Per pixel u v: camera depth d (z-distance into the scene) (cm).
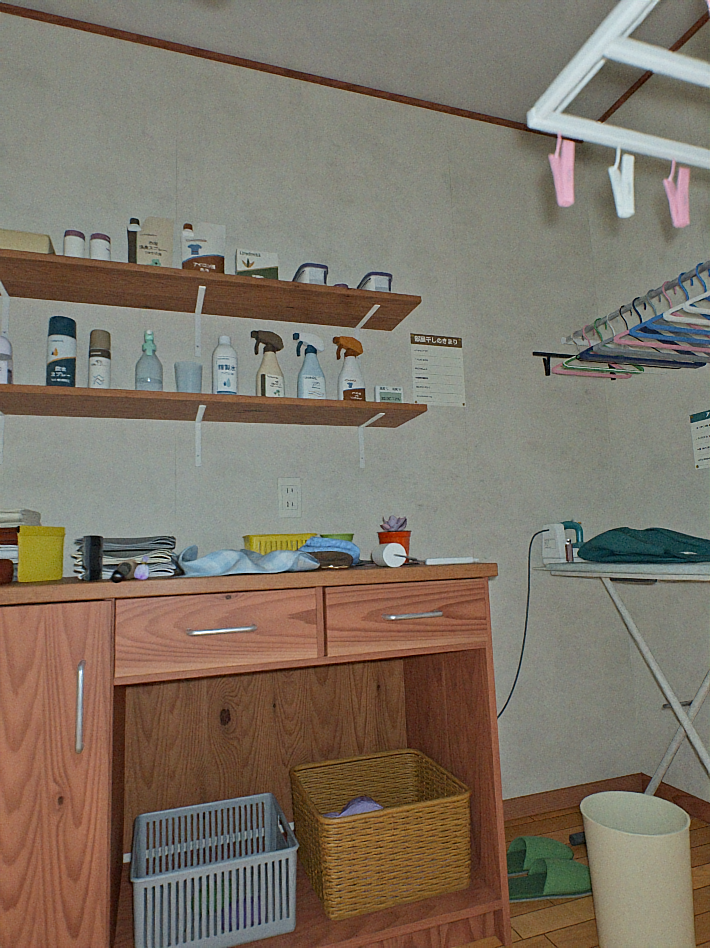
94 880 100.3
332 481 178.2
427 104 207.2
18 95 164.1
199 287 154.0
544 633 194.5
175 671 109.3
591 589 202.8
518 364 205.9
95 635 105.4
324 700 167.2
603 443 213.1
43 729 100.9
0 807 97.4
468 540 190.2
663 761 160.5
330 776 154.7
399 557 129.6
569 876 141.5
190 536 162.8
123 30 175.4
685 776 182.7
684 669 183.3
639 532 158.1
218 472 167.6
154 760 151.3
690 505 181.7
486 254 207.9
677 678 185.7
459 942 125.0
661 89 193.3
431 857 127.3
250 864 115.3
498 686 186.5
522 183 217.5
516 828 175.5
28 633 102.1
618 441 210.2
